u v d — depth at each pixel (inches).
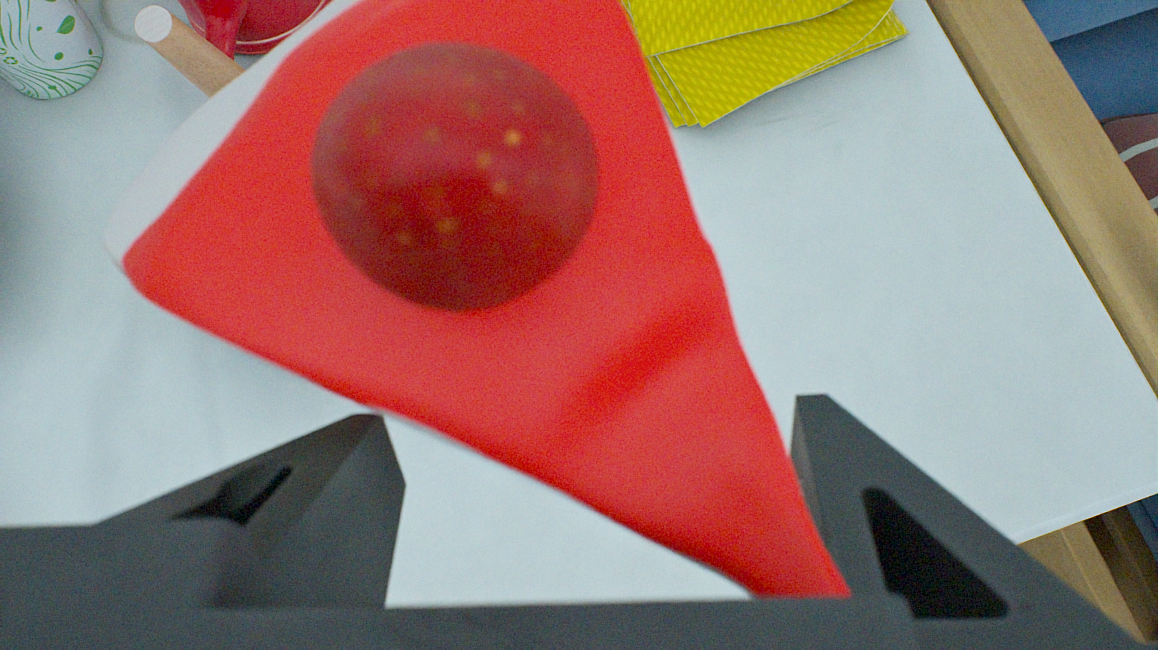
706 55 19.09
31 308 18.45
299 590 3.76
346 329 3.55
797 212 18.63
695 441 3.70
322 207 2.95
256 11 18.97
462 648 2.79
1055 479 16.68
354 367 3.55
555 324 3.59
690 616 2.79
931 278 18.06
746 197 18.78
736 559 3.70
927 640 3.70
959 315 17.78
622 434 3.73
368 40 3.74
